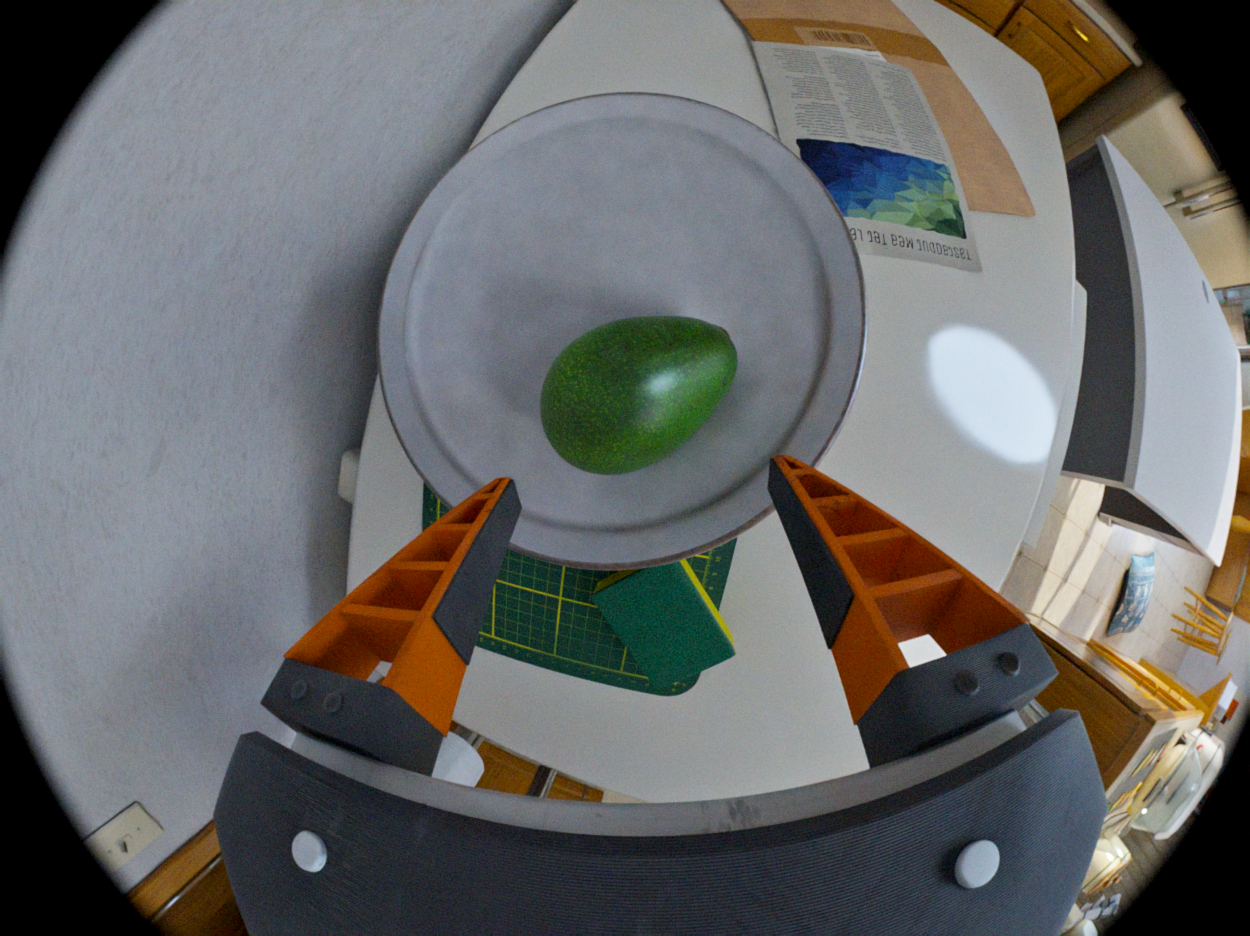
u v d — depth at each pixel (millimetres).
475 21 178
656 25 182
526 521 203
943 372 195
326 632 61
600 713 261
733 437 196
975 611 52
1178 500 205
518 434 220
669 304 206
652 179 188
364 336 301
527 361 222
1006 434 191
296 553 291
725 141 161
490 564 92
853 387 163
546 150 181
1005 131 143
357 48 115
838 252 158
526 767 1305
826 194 150
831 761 240
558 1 227
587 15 186
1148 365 211
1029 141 137
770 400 189
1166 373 195
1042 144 132
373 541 273
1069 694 377
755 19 164
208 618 181
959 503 203
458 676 69
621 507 204
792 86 175
